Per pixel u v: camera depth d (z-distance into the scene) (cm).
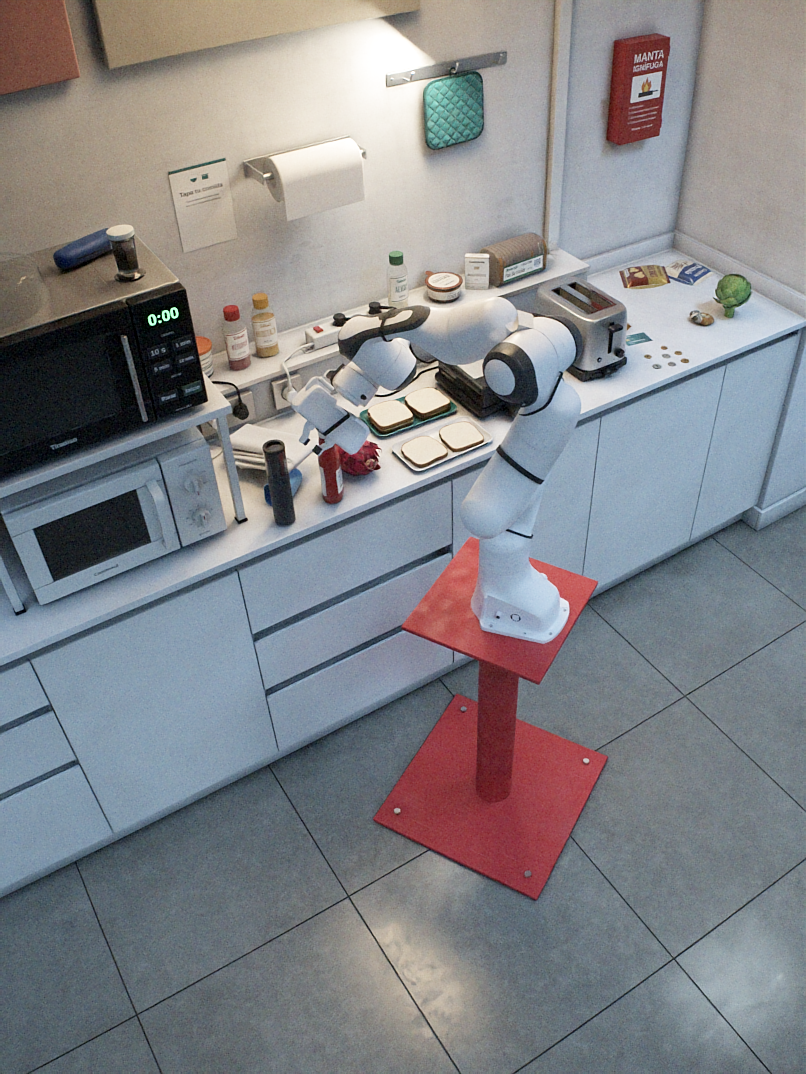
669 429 281.1
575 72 262.1
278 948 232.4
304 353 251.1
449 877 245.9
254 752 260.0
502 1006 219.9
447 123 246.3
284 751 275.0
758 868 243.9
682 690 289.8
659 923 234.0
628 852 249.4
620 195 299.2
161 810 259.4
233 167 224.4
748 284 278.7
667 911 236.3
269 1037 215.7
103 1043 214.8
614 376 263.7
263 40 210.2
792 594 318.8
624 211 304.2
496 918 236.9
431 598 216.1
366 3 214.4
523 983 223.9
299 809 262.7
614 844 251.4
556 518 275.1
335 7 211.0
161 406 187.2
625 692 290.1
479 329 168.8
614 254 310.6
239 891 244.3
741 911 235.2
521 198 278.1
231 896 243.3
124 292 174.7
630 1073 206.8
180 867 249.9
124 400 181.8
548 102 263.2
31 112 192.0
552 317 170.4
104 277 179.9
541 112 263.9
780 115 265.8
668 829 254.0
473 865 247.0
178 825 259.6
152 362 180.5
